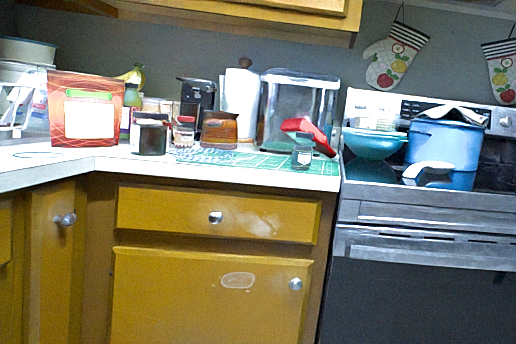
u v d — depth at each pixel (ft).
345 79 4.553
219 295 2.738
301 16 3.437
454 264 2.435
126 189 2.533
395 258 2.409
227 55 4.378
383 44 4.471
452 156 3.560
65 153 2.366
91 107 2.649
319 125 3.469
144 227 2.593
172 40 4.293
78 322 2.720
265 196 2.643
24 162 1.996
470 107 4.491
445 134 3.533
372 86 4.549
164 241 2.691
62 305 2.415
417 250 2.592
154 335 2.751
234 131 3.366
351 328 2.668
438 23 4.526
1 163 1.919
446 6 4.478
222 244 2.734
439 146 3.562
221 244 2.733
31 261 2.125
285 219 2.674
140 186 2.547
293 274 2.759
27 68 3.690
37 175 1.967
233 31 4.310
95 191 2.581
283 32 4.361
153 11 4.077
